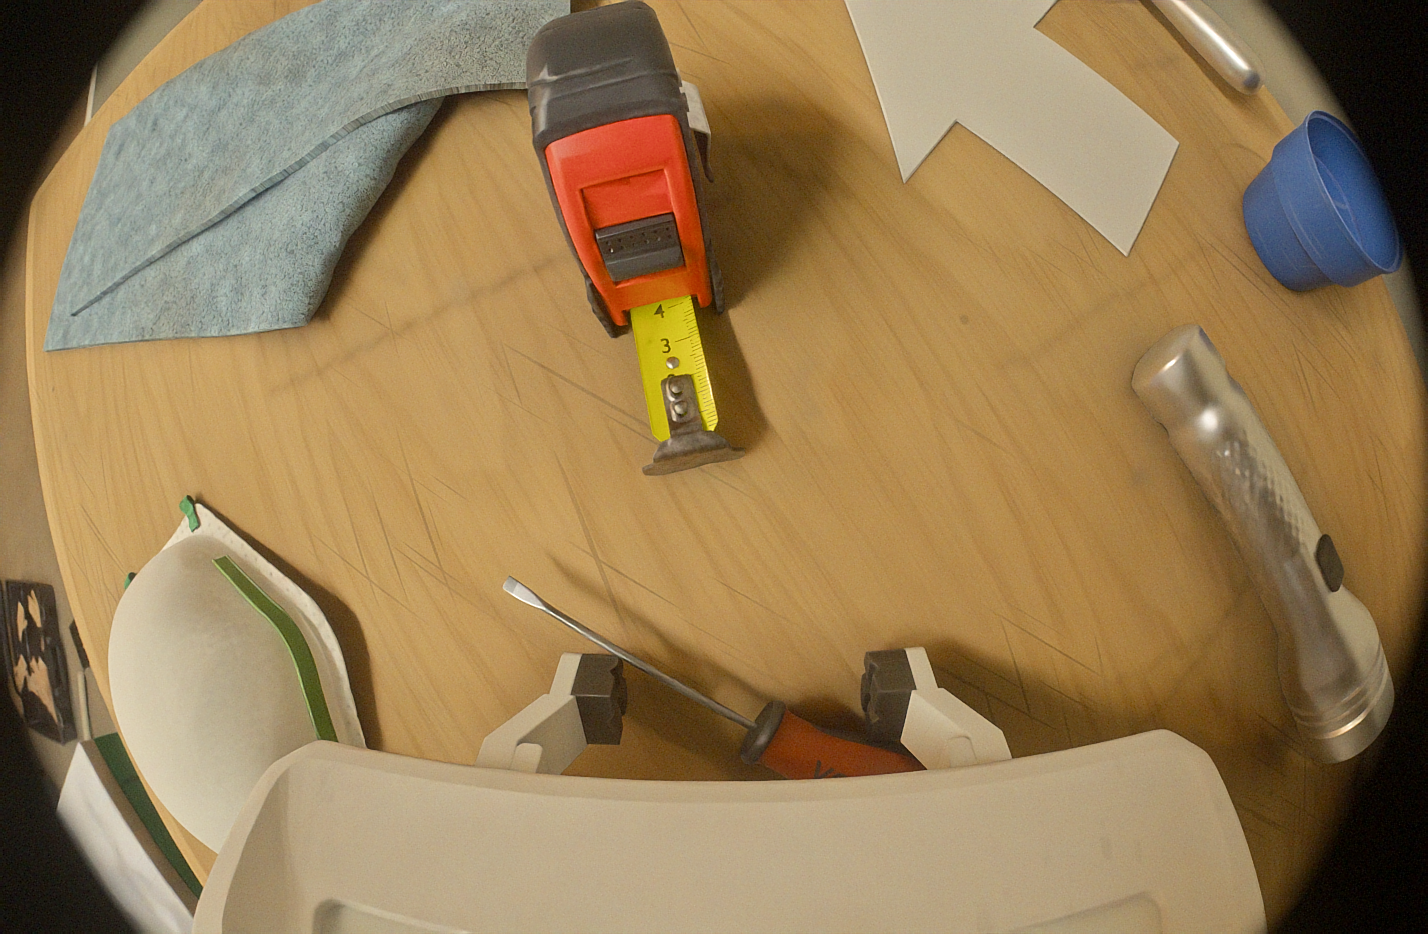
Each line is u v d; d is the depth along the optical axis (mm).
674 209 127
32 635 1147
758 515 171
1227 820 79
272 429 182
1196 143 172
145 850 225
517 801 105
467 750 170
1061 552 166
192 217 182
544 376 177
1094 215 171
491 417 177
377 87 167
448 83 166
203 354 186
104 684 180
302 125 179
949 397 171
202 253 186
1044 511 167
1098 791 95
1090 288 171
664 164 119
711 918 84
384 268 183
